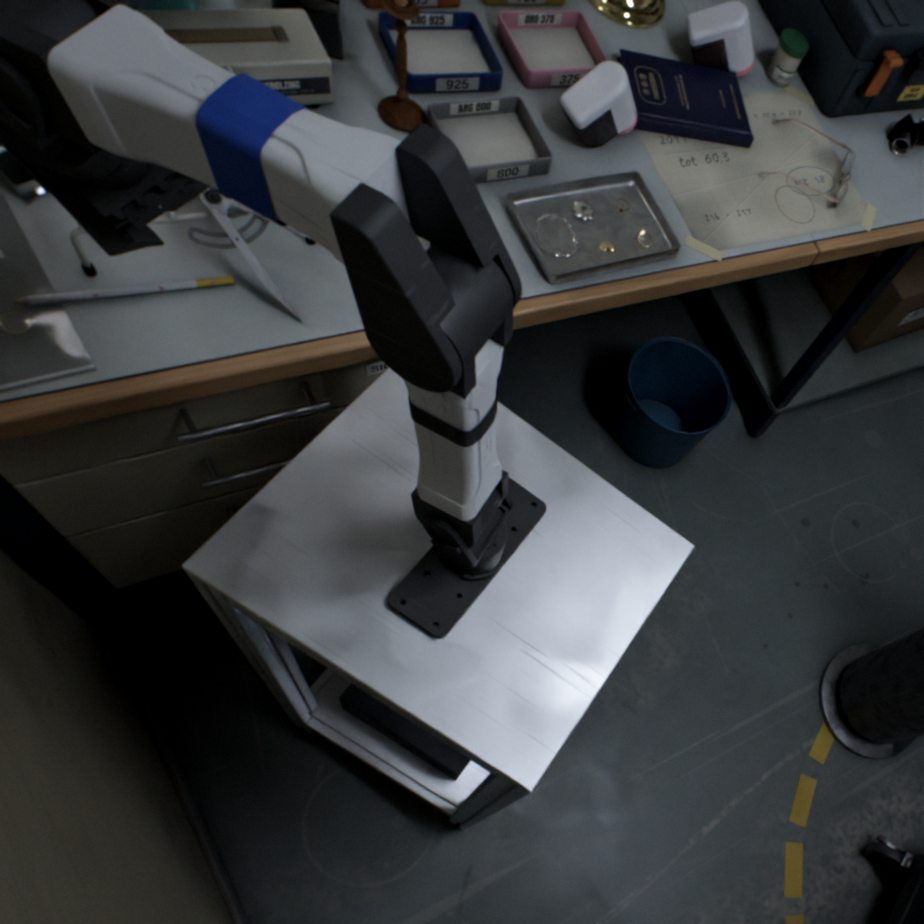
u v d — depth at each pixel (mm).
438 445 627
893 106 1407
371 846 1569
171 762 1422
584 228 1083
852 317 1720
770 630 2060
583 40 1180
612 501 942
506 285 517
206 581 753
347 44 1027
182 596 1567
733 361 2268
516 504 884
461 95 1073
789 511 2192
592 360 2088
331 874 1529
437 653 815
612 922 1702
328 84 958
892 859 1887
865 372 2221
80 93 430
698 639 1973
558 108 1131
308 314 905
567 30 1173
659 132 1189
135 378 816
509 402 1961
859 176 1339
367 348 926
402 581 812
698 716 1914
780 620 2080
